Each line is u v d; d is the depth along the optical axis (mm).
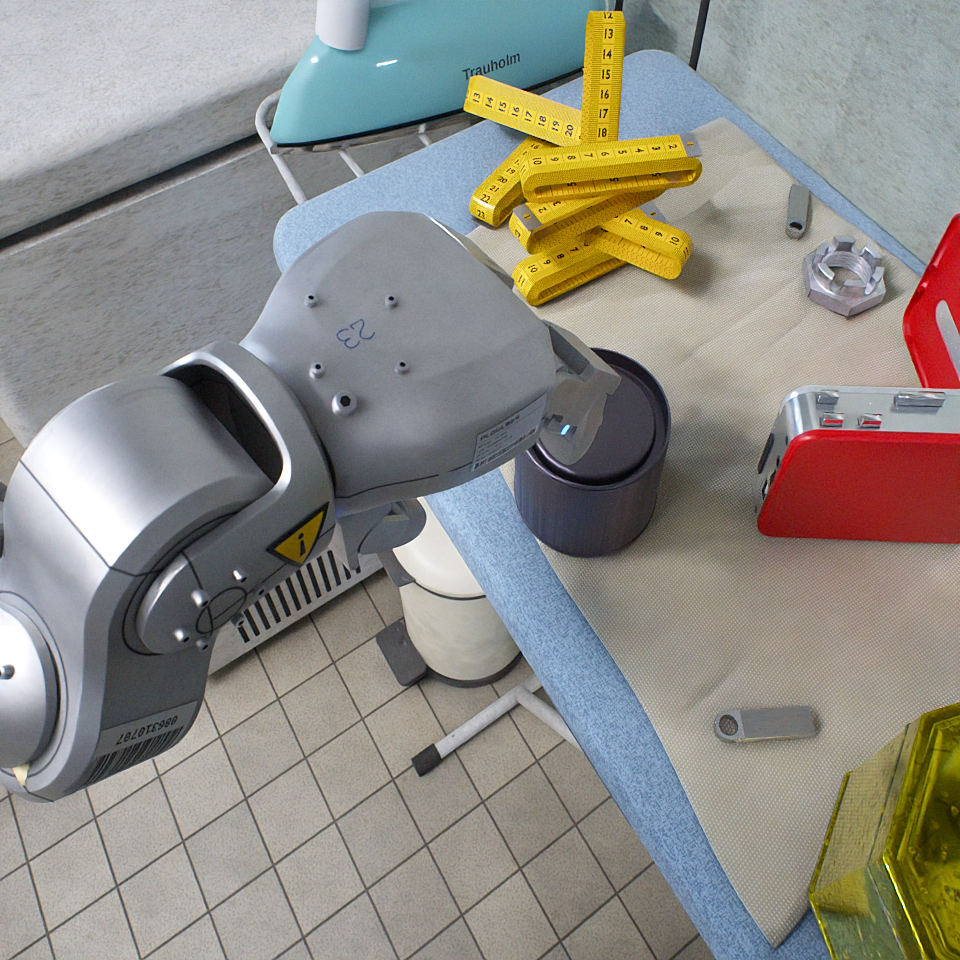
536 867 1177
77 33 717
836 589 413
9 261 676
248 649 1291
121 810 1216
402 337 235
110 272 735
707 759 369
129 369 815
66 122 654
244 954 1122
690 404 472
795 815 357
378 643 1302
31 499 189
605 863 1180
